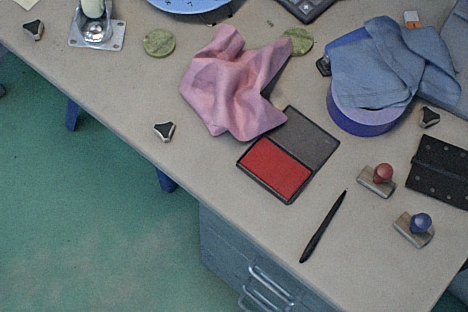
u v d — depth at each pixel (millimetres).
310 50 1113
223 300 1697
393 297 966
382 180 971
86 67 1086
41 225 1752
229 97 1014
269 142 1033
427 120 1052
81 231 1750
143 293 1696
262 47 1112
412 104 1082
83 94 1068
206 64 1011
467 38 1071
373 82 1029
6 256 1719
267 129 1030
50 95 1892
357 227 1003
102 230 1753
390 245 994
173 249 1741
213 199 1011
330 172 1034
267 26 1127
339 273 976
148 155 1036
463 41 1072
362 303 961
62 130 1854
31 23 1091
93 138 1848
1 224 1749
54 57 1091
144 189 1799
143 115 1058
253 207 1008
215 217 1146
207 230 1283
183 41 1110
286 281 1159
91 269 1714
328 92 1057
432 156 1038
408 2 1155
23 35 1104
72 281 1701
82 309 1676
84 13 1085
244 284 1333
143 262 1726
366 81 1031
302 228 999
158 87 1077
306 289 1103
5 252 1722
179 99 1071
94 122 1866
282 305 1360
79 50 1097
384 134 1061
